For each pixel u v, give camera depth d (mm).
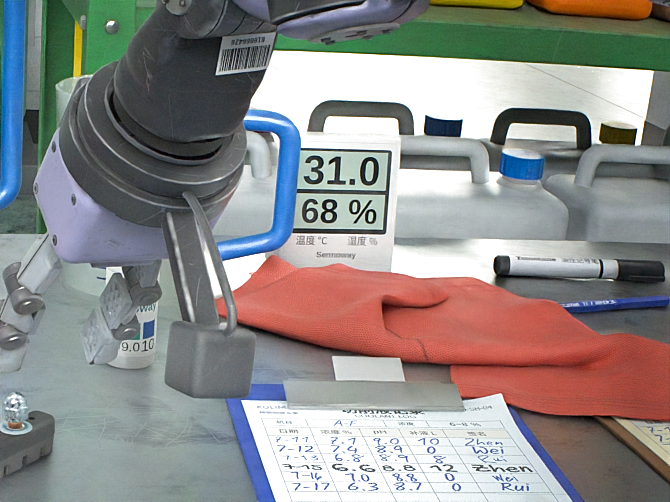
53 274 543
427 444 703
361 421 726
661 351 798
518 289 964
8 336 572
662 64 1072
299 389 747
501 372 806
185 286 476
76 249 510
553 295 956
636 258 1057
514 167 1217
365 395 747
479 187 1219
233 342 462
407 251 1035
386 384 756
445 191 1197
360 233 961
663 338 885
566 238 1251
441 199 1178
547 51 1055
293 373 794
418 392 752
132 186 482
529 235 1194
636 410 753
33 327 573
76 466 669
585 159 1234
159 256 531
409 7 382
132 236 513
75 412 728
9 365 592
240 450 695
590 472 689
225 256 908
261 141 1184
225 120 475
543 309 901
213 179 483
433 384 759
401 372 762
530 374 805
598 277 992
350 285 899
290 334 839
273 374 791
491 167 1421
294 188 886
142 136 475
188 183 478
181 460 681
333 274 936
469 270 999
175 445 696
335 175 946
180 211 486
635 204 1207
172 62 447
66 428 709
